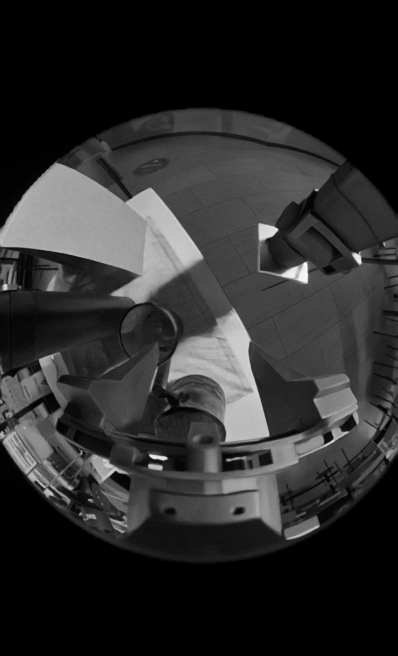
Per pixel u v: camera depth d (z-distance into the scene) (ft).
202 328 0.781
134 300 0.780
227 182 2.578
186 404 0.534
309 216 0.211
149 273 0.755
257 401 0.827
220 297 0.756
